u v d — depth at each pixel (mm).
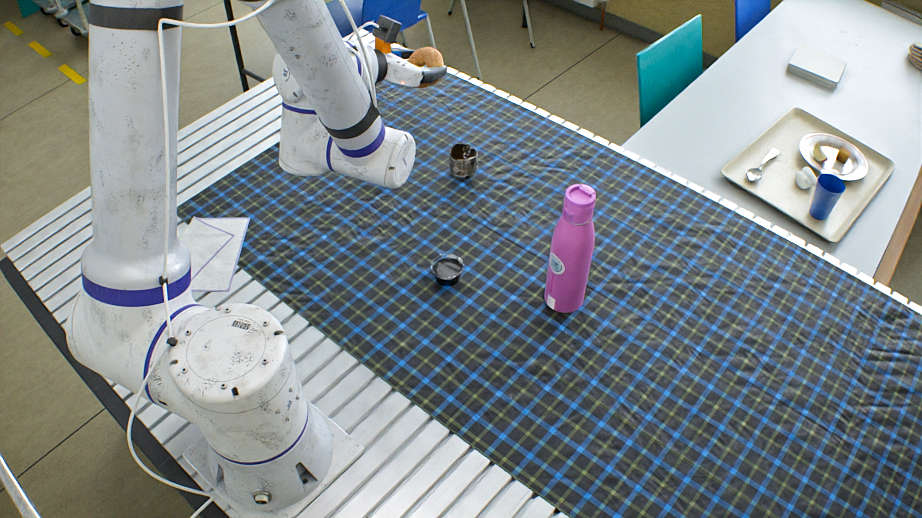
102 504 1863
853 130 1840
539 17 3741
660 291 1330
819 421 1124
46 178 2869
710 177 1688
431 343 1253
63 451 1975
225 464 983
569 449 1107
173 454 1097
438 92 1786
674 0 3313
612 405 1161
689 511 1026
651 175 1563
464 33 3616
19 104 3295
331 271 1371
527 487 1063
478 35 3601
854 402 1146
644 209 1486
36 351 2232
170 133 858
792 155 1750
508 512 1036
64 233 1452
